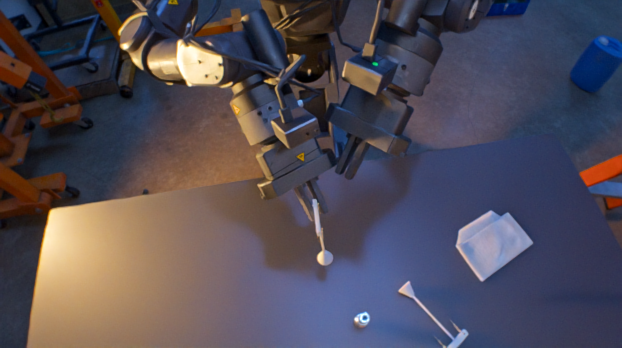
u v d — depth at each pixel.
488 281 0.619
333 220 0.698
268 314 0.598
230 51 0.393
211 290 0.622
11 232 1.545
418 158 0.778
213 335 0.577
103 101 2.041
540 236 0.665
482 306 0.594
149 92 2.069
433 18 0.354
